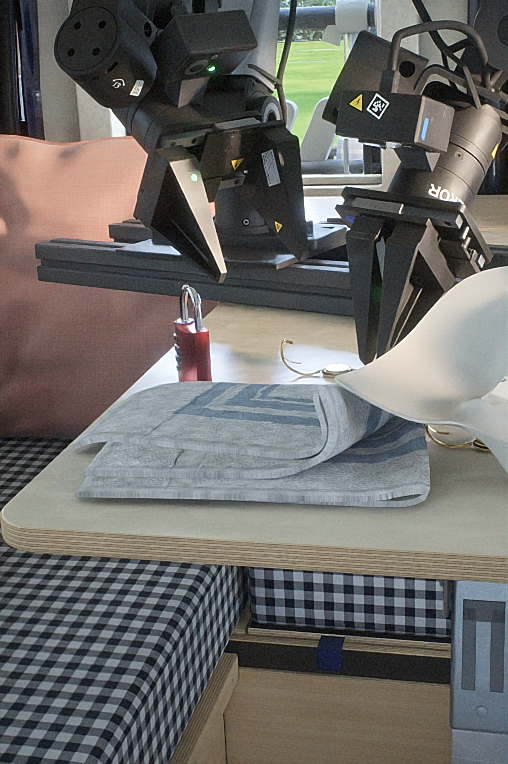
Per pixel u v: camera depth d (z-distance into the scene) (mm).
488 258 844
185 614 1018
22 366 1420
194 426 725
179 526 617
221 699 1123
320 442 663
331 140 1949
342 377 681
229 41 869
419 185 828
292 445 685
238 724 1211
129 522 625
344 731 1183
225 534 605
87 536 617
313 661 1170
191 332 820
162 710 944
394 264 812
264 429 714
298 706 1186
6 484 1316
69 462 715
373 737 1177
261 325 1007
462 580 575
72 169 1430
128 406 771
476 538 586
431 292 852
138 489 651
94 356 1381
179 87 903
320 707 1181
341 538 594
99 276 1171
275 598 1178
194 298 815
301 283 1038
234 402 767
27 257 1419
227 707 1207
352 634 1174
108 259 1158
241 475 658
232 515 628
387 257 814
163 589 1050
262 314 1043
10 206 1458
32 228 1426
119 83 886
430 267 821
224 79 1138
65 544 621
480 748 646
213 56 867
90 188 1414
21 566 1110
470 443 705
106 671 924
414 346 726
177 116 910
